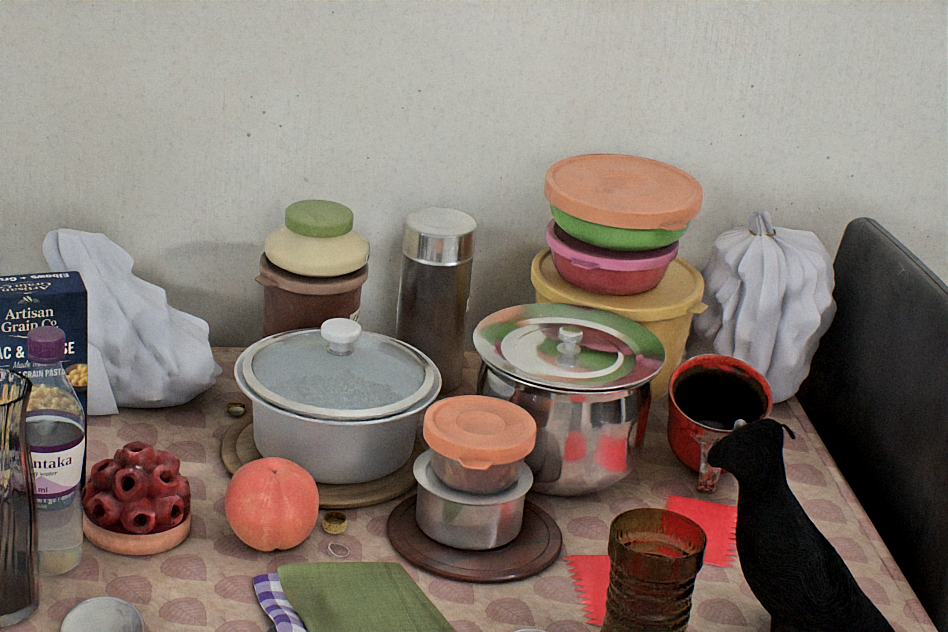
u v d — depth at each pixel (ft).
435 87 7.189
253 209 7.308
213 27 7.027
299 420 6.315
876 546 6.345
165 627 5.713
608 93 7.259
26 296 5.970
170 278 7.384
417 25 7.092
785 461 6.795
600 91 7.253
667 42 7.203
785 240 7.017
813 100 7.343
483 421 6.139
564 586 6.028
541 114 7.267
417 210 6.994
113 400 6.774
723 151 7.390
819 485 6.666
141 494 6.001
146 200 7.256
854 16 7.230
